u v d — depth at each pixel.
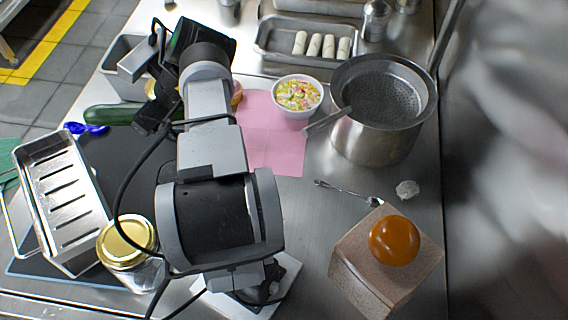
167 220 0.290
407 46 1.063
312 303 0.684
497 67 0.618
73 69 2.180
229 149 0.323
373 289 0.574
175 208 0.295
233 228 0.299
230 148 0.324
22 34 2.350
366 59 0.835
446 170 0.807
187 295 0.692
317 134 0.894
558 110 0.431
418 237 0.552
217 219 0.296
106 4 2.516
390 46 1.063
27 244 0.742
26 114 1.995
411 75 0.824
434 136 0.890
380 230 0.554
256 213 0.300
